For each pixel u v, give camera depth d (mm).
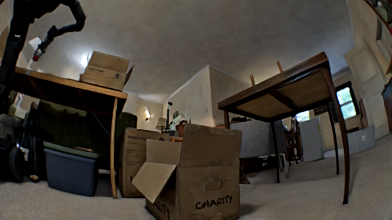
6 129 291
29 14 251
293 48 2609
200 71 3600
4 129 268
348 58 1669
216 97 3157
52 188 426
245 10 1917
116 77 1112
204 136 484
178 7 1905
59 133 957
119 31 2221
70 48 2282
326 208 290
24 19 205
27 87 652
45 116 888
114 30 2172
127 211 518
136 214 504
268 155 1374
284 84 635
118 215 444
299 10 1660
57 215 217
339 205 248
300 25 1969
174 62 3272
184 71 3631
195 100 3562
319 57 459
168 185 446
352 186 318
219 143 520
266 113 1201
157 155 788
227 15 2052
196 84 3682
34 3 219
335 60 2632
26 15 209
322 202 360
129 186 784
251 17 2039
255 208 570
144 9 1868
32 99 2450
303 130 2319
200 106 3323
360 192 213
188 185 415
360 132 1000
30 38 1398
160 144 838
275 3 1672
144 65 3308
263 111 1146
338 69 2969
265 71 3567
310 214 313
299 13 1720
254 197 773
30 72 480
